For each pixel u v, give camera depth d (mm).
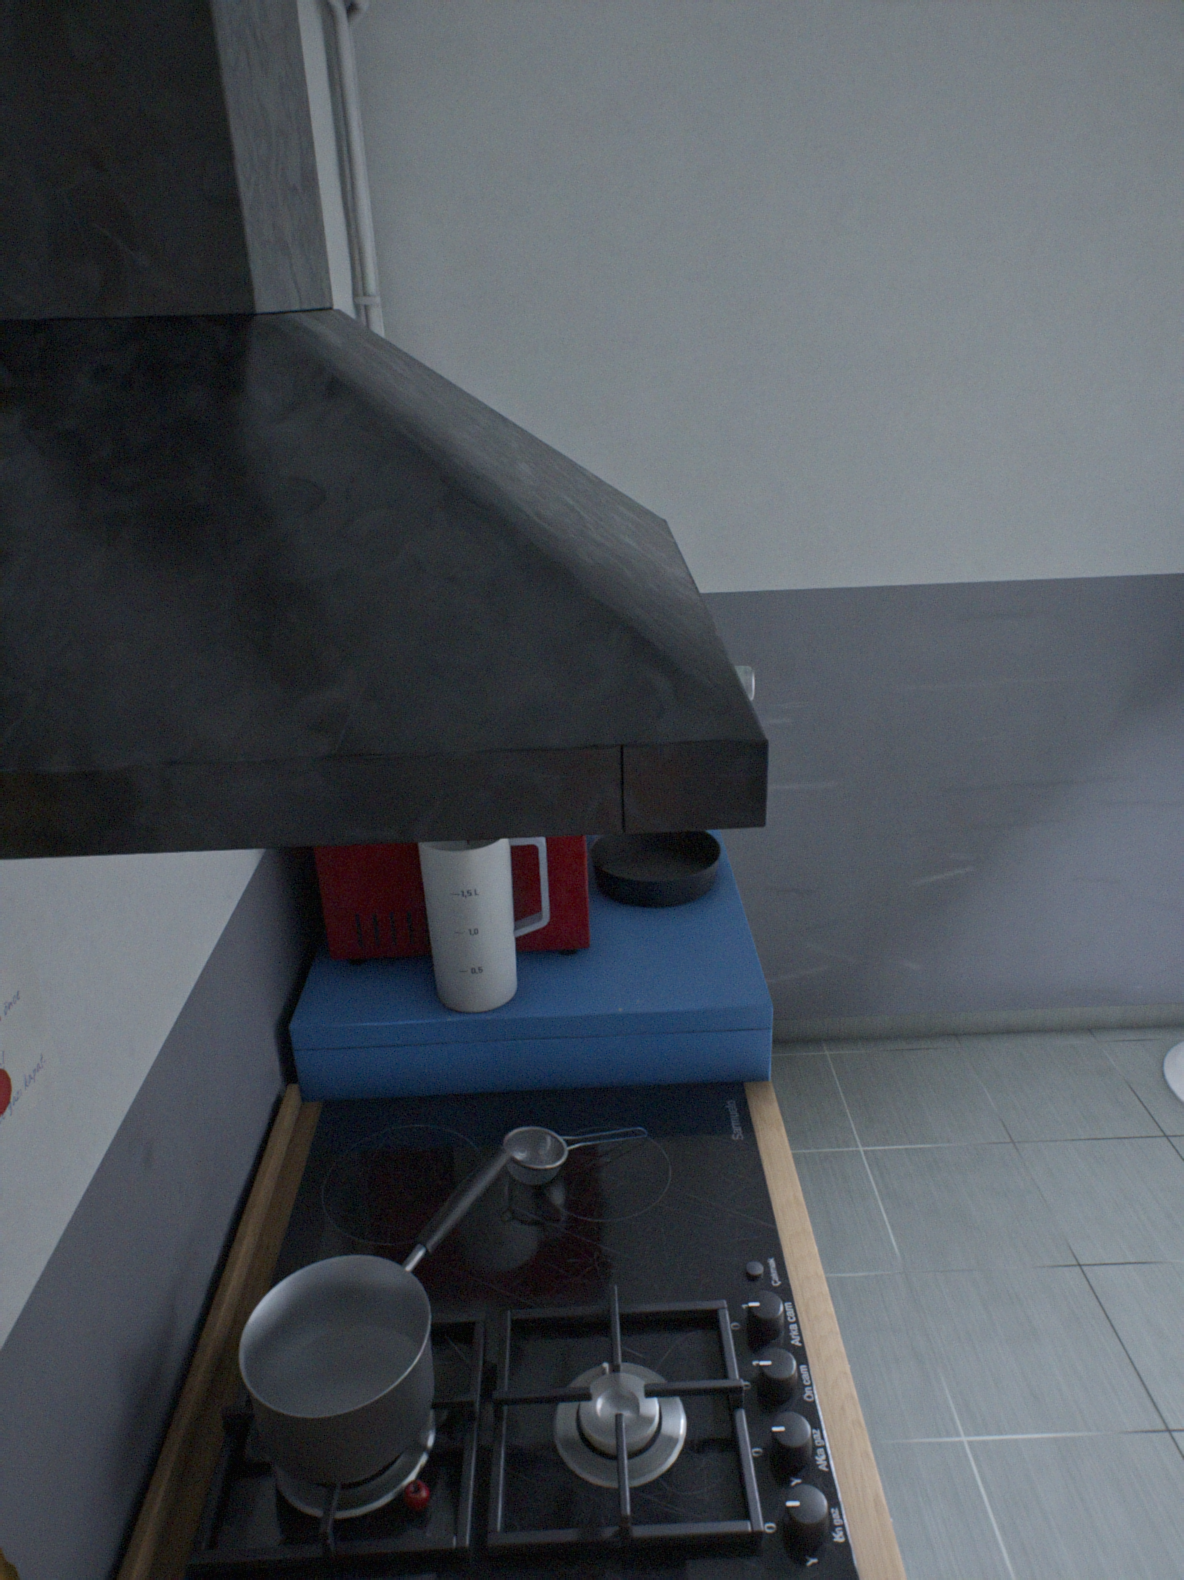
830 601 2437
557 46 2008
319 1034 1355
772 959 2810
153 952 992
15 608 581
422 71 2017
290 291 714
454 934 1316
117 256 623
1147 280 2195
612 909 1581
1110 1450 1885
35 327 632
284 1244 1170
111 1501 872
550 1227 1178
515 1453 953
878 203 2125
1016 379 2261
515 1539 873
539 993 1397
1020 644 2490
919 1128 2599
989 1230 2318
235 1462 955
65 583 586
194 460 608
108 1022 895
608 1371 1017
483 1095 1374
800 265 2164
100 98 593
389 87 2025
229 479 604
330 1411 943
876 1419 1945
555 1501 915
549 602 583
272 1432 879
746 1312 1074
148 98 593
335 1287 998
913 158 2096
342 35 1919
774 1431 936
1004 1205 2379
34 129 598
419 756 557
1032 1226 2325
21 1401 743
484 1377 1020
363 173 2015
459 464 645
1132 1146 2528
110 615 580
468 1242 1163
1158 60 2047
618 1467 896
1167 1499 1810
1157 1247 2268
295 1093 1355
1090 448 2321
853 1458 946
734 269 2163
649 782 566
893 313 2204
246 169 626
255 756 558
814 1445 951
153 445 610
